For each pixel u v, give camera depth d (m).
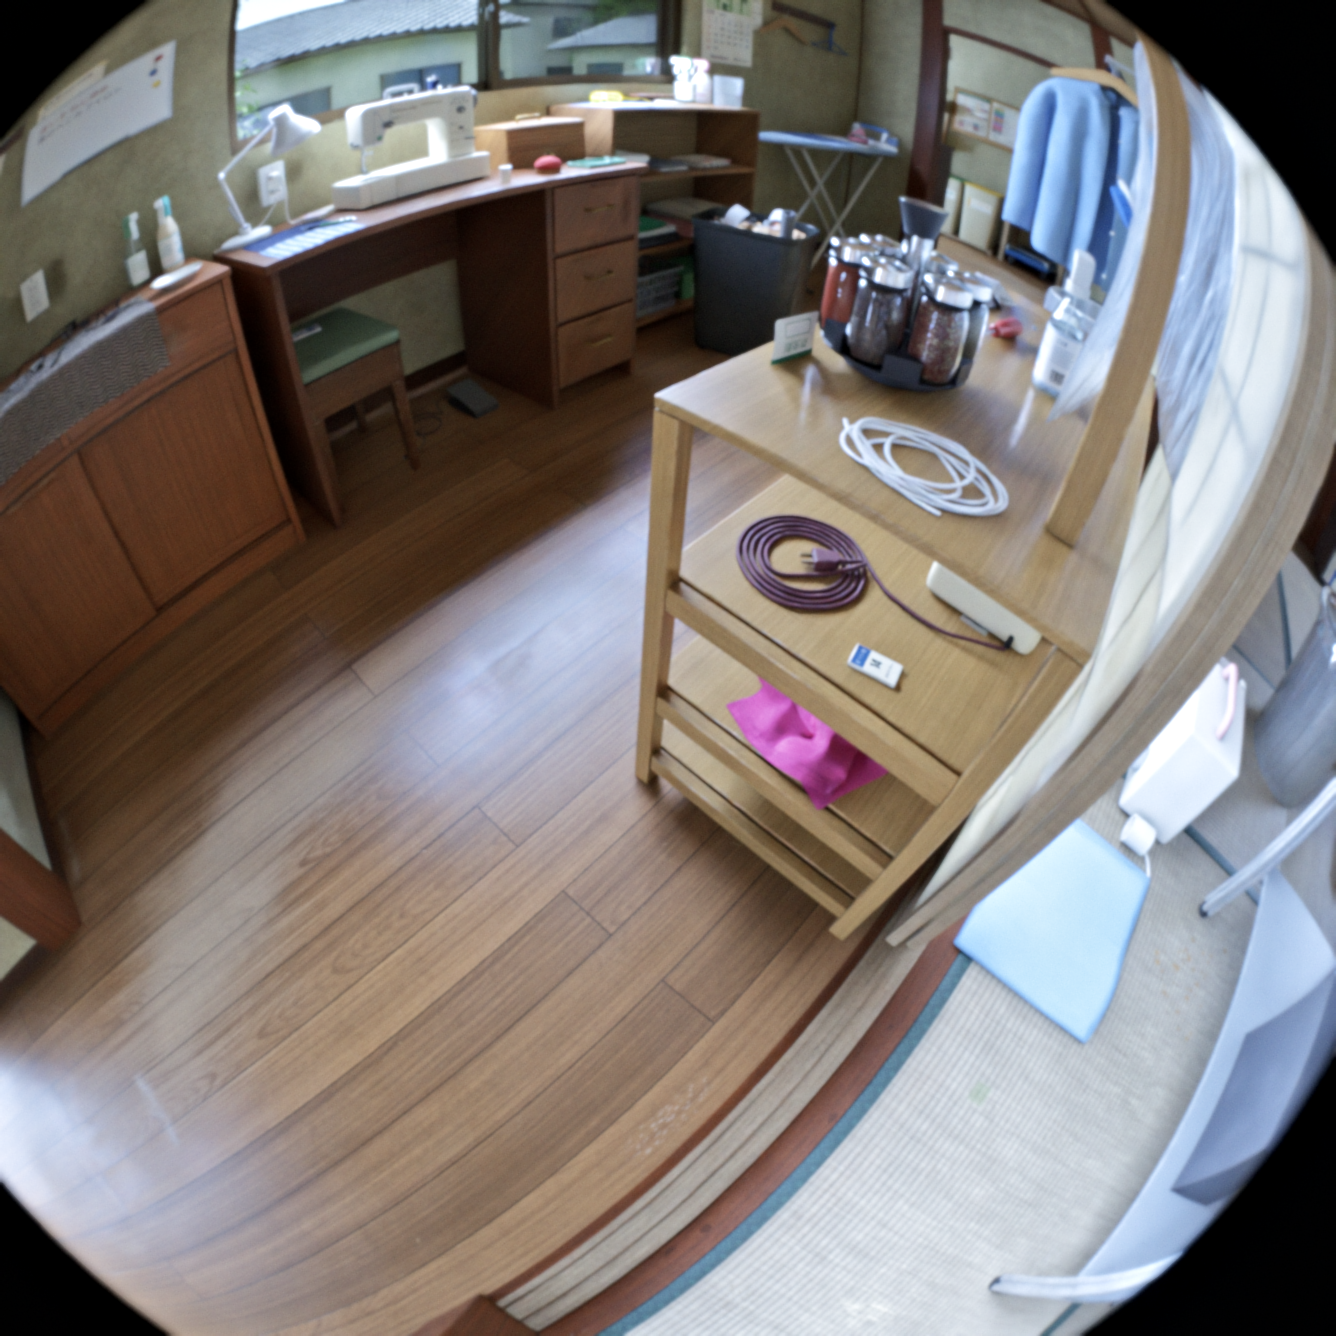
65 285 0.877
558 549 1.496
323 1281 0.534
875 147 2.347
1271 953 0.595
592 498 1.614
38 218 0.654
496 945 0.952
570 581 1.434
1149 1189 0.394
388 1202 0.665
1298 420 0.202
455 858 1.041
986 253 3.927
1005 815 0.720
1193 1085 0.644
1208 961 0.820
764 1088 0.809
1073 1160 0.636
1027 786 0.696
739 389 0.617
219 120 0.904
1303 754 0.911
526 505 1.595
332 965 0.908
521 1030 0.868
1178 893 0.937
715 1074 0.829
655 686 0.923
